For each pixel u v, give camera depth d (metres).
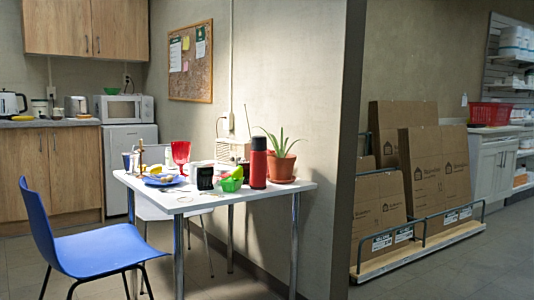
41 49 2.959
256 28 2.117
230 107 2.385
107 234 1.778
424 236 2.645
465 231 3.003
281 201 2.041
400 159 2.808
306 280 1.917
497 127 3.421
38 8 2.910
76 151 2.972
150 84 3.577
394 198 2.635
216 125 2.350
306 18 1.783
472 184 3.346
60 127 2.880
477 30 3.883
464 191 3.203
